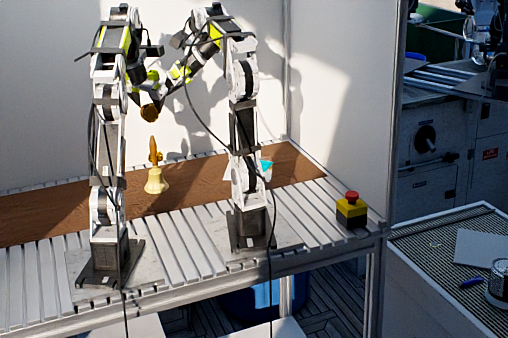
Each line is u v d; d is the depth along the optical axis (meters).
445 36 5.692
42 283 1.510
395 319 2.069
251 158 1.619
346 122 1.883
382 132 1.691
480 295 1.771
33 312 1.406
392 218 1.697
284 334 2.444
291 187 1.948
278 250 1.596
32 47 1.897
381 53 1.641
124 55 1.530
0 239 1.710
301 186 1.953
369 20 1.676
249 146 1.612
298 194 1.902
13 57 1.885
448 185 3.292
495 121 3.285
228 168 2.091
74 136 2.031
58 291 1.500
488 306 1.724
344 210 1.691
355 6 1.737
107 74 1.481
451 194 3.317
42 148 2.002
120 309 1.467
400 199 3.187
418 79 3.216
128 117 2.082
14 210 1.866
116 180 1.490
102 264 1.508
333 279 3.217
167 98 2.114
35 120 1.967
